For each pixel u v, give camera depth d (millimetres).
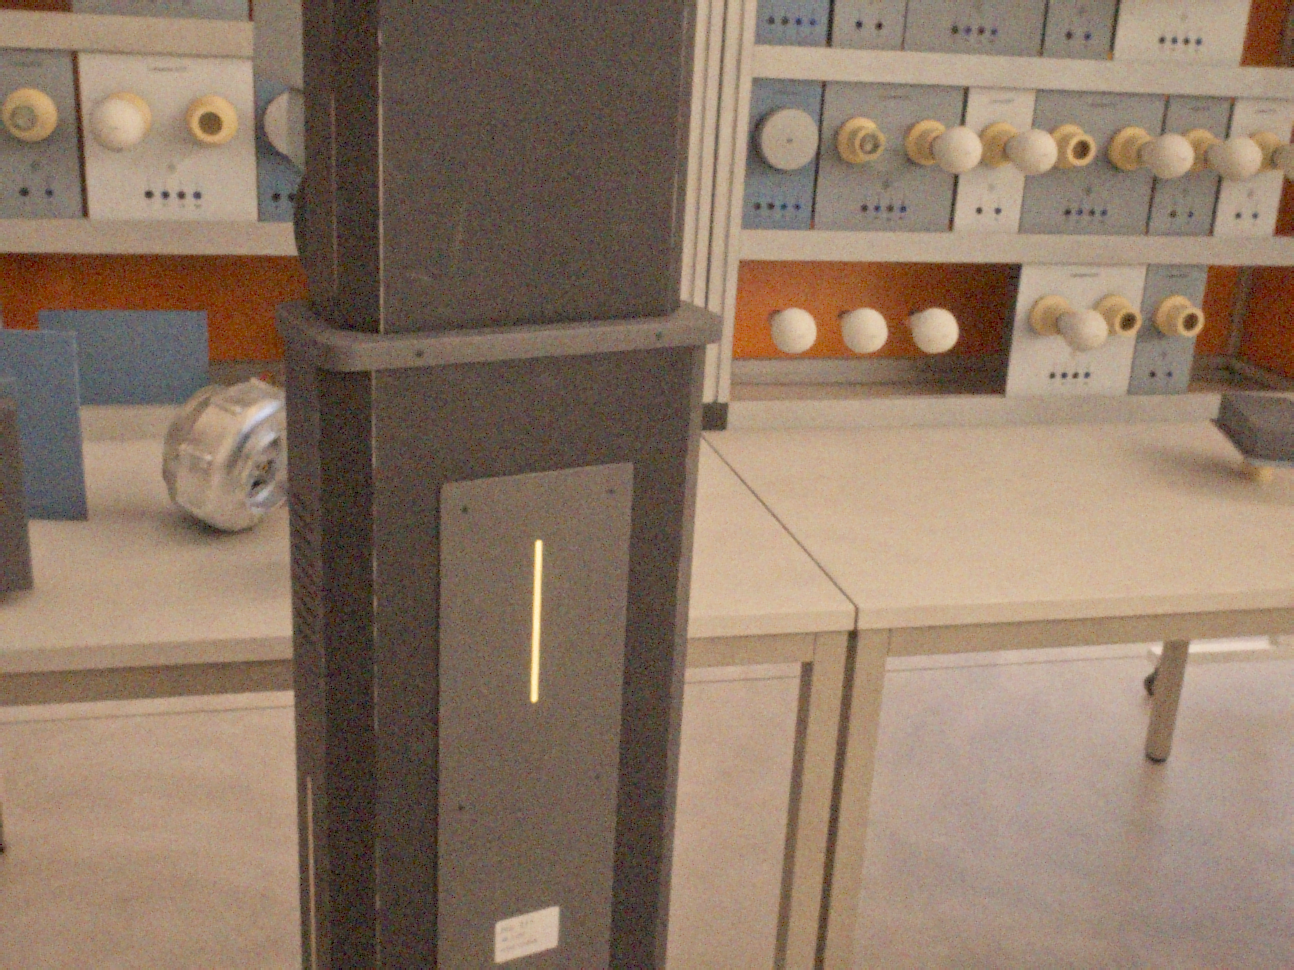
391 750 903
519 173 845
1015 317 2134
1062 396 2185
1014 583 1571
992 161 2029
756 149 1964
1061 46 2015
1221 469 2010
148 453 1839
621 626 956
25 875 2249
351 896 937
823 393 2290
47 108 1736
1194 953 2212
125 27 1735
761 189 1983
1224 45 2069
